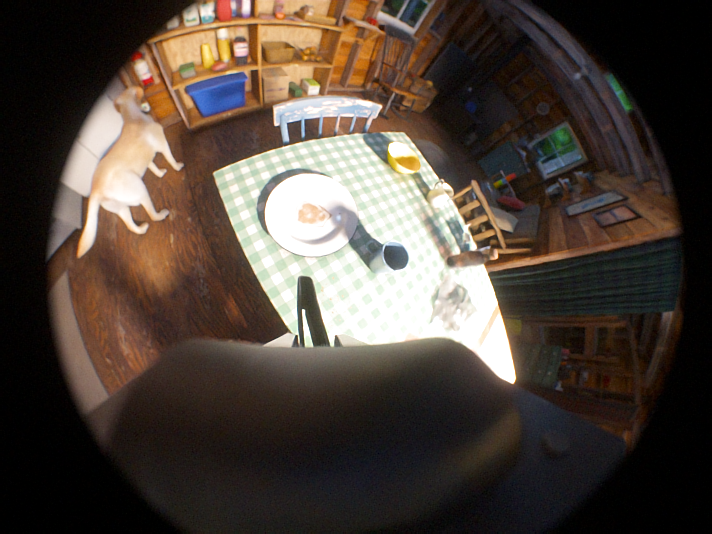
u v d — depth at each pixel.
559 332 1.991
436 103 2.473
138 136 0.301
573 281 0.767
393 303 0.486
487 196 1.666
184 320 0.715
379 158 0.561
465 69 1.566
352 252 0.459
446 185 0.559
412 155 0.572
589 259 0.613
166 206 0.711
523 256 1.114
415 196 0.598
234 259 0.921
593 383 0.940
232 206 0.342
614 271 0.465
